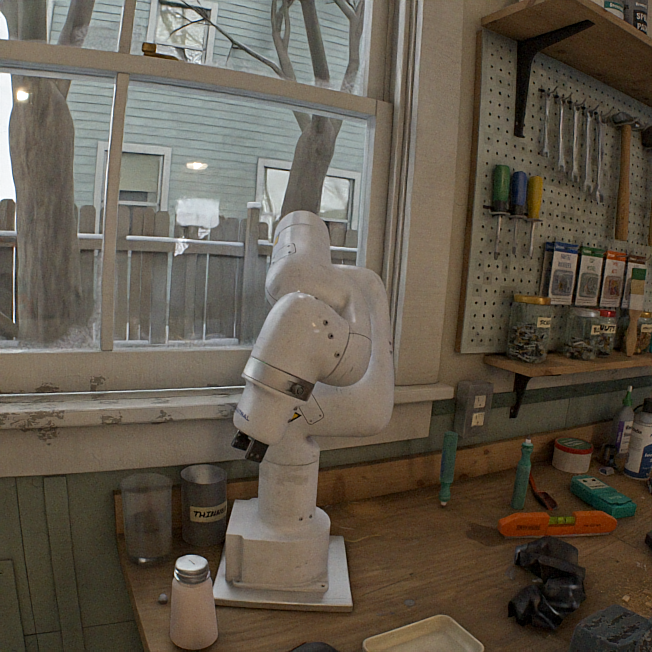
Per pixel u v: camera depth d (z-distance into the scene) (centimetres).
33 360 74.6
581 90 112.2
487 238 104.3
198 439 83.5
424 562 78.5
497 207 101.4
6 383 73.1
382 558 79.2
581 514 86.7
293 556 67.0
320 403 66.7
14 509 72.6
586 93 113.1
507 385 116.7
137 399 78.7
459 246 104.1
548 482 111.3
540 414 124.1
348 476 97.7
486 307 106.9
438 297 101.0
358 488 99.2
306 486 68.7
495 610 66.3
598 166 115.0
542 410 124.2
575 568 72.2
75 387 78.2
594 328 110.9
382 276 100.2
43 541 75.3
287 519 68.4
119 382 81.4
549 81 106.8
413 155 94.0
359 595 69.2
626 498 95.9
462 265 105.2
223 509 79.7
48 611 76.8
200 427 83.3
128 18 76.2
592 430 132.9
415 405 102.8
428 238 97.8
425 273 98.7
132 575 68.5
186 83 80.0
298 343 54.8
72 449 74.3
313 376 56.5
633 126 119.0
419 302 99.0
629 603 66.6
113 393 80.6
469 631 61.8
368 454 101.6
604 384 134.7
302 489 68.4
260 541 66.3
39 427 68.8
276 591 66.8
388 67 98.5
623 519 93.1
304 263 63.4
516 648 58.3
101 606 81.1
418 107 92.6
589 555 80.3
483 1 98.3
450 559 79.5
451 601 68.4
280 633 60.1
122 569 74.6
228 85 81.8
